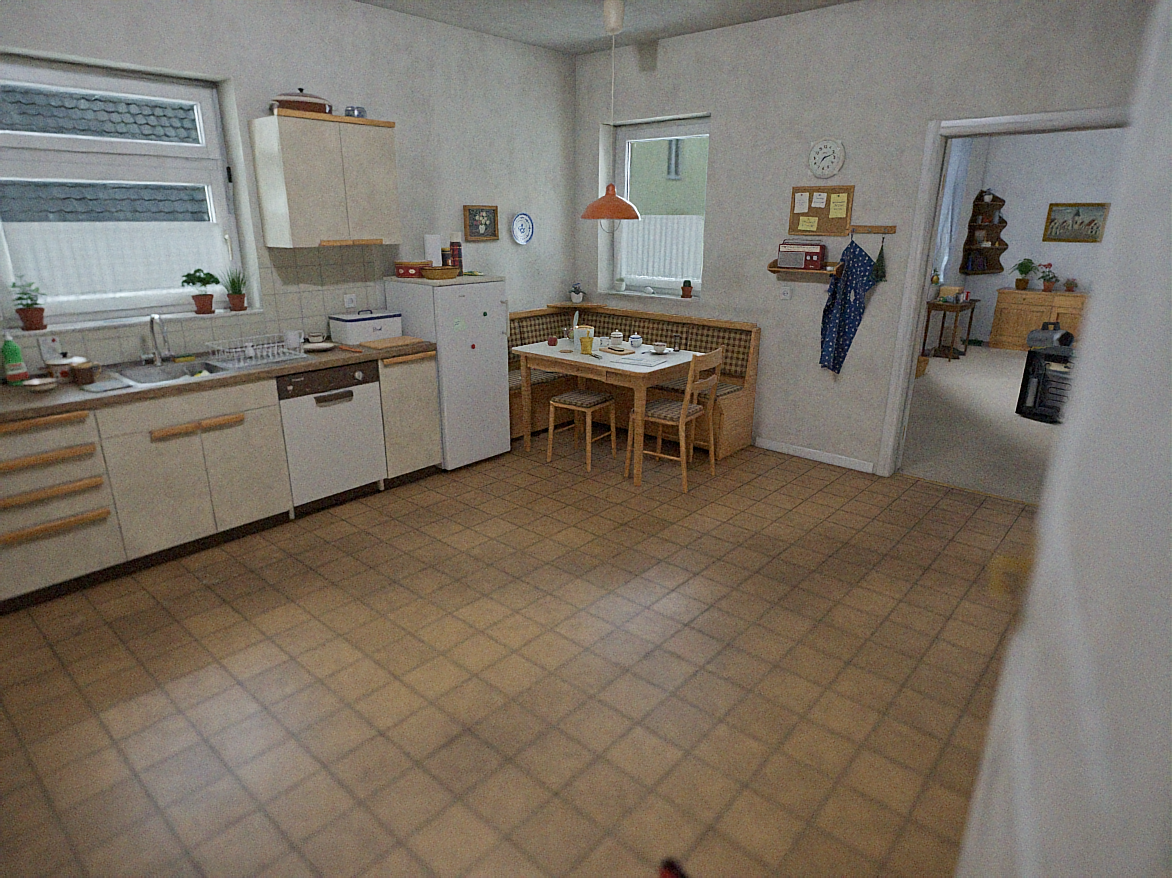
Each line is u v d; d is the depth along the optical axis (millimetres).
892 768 2124
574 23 4458
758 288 4799
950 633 2812
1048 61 3476
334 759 2154
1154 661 536
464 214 4868
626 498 4145
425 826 1919
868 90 4052
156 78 3518
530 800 2005
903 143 3994
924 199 3977
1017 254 8881
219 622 2876
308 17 3828
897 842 1873
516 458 4822
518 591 3118
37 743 2216
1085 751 651
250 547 3524
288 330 4054
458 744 2216
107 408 2985
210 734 2256
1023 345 8665
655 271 5507
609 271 5823
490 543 3573
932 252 4199
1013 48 3557
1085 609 773
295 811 1966
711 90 4695
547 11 4197
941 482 4397
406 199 4522
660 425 4656
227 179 3865
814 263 4374
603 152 5464
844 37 4072
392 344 4055
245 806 1982
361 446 3980
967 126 3756
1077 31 3376
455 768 2120
